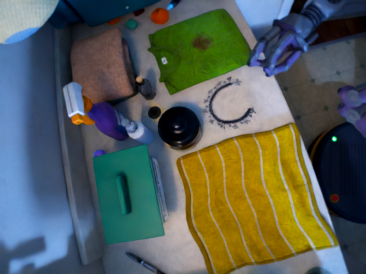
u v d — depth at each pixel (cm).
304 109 142.5
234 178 53.3
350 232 119.1
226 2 67.3
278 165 52.2
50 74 58.2
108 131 51.0
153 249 52.9
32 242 35.5
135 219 42.6
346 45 148.1
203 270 49.8
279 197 50.4
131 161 45.6
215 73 59.9
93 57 57.9
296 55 53.1
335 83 142.9
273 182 51.6
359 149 106.5
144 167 44.9
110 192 44.7
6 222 31.7
